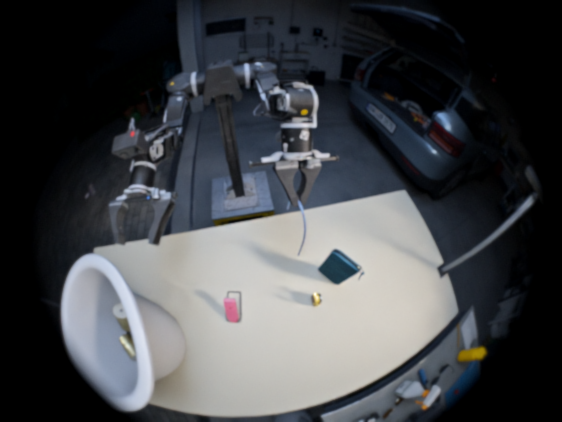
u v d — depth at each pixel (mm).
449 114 905
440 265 604
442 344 416
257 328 496
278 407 325
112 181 1757
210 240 657
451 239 1512
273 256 639
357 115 2086
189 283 558
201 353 424
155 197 265
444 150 1083
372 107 1715
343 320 516
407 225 735
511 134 1634
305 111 282
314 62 3272
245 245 656
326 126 2478
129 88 2644
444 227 1603
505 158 2073
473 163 1272
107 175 1822
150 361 169
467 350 299
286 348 462
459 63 604
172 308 498
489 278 1140
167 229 1528
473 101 703
